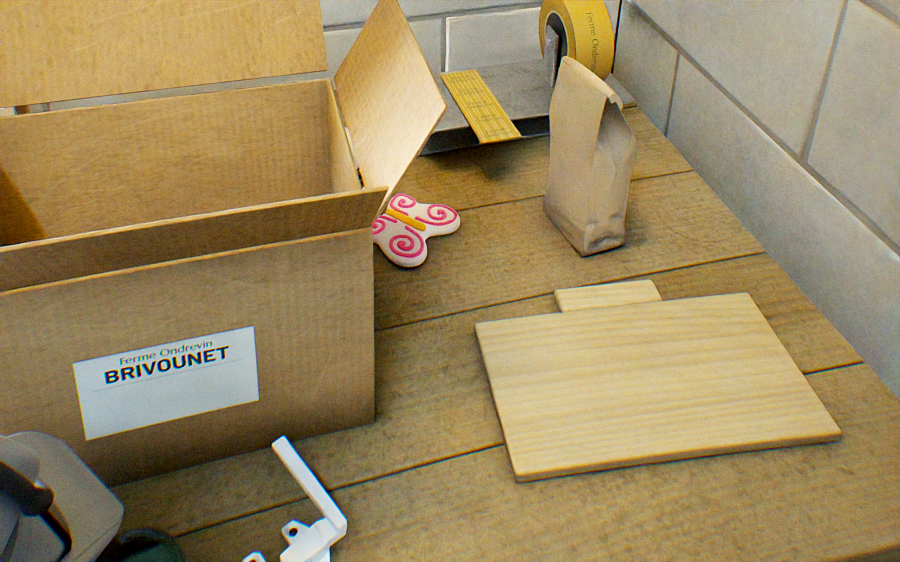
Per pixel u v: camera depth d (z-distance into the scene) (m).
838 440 0.778
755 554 0.694
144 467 0.726
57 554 0.491
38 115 0.805
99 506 0.545
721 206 1.029
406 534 0.695
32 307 0.633
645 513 0.715
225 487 0.725
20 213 0.845
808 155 0.955
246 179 0.890
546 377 0.802
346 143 0.772
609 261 0.946
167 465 0.731
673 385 0.800
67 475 0.547
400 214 0.976
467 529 0.699
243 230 0.602
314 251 0.674
